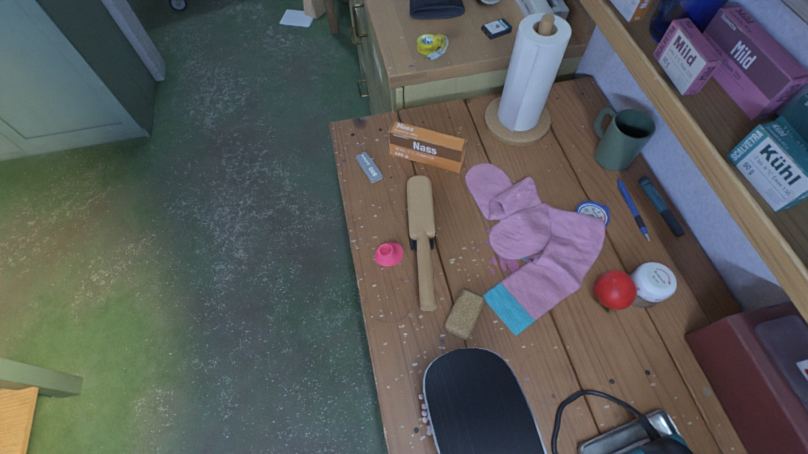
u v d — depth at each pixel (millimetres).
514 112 803
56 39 1510
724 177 503
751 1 567
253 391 1443
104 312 1588
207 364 1489
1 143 1835
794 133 502
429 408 480
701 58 535
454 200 785
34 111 1745
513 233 744
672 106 560
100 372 1480
